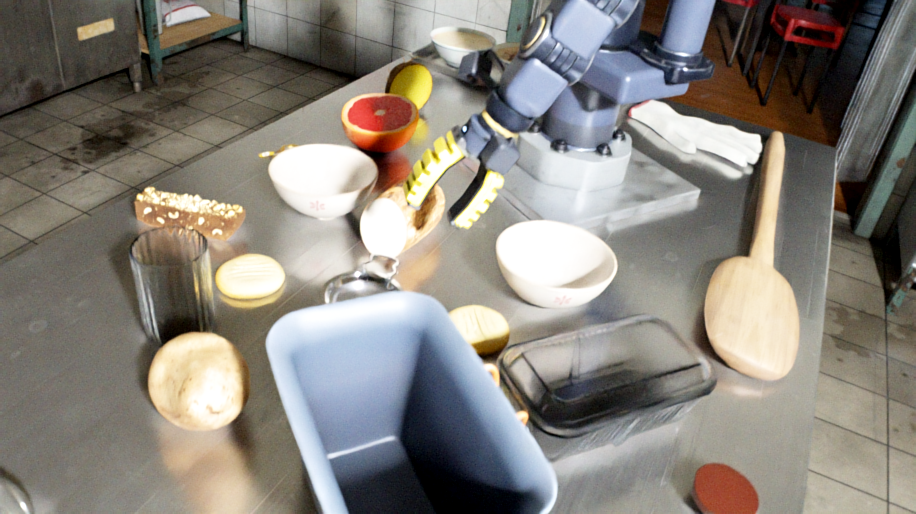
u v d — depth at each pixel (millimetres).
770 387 704
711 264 878
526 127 617
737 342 711
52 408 584
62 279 721
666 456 616
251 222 843
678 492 586
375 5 3188
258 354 664
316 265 787
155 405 562
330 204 807
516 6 2876
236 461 564
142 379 623
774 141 1147
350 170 901
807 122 3597
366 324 527
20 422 567
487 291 782
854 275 2437
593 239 788
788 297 803
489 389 467
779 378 716
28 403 585
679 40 840
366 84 1233
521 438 436
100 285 720
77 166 2470
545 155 950
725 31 4843
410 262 811
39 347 639
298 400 448
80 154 2540
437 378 516
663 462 610
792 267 893
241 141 1009
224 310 710
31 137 2607
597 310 776
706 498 557
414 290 769
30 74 2512
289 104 3081
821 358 2044
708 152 1153
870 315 2249
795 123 3564
